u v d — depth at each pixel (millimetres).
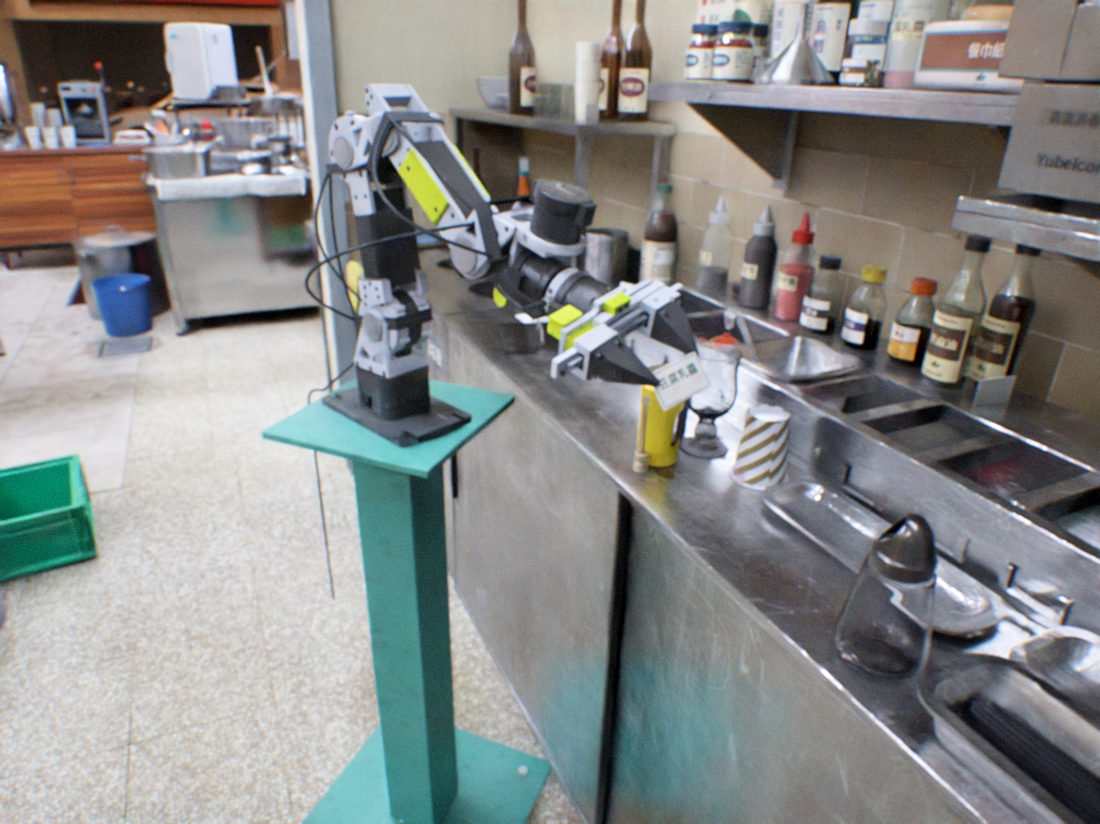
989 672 618
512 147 2523
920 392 1035
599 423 1142
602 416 1166
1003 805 540
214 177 3852
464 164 892
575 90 1730
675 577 937
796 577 795
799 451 1015
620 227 2029
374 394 1041
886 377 1085
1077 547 685
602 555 1084
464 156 2466
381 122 855
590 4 1984
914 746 591
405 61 2272
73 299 4649
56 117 5388
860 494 925
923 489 836
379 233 947
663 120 1766
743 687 836
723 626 854
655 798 1088
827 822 735
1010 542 746
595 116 1710
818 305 1220
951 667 611
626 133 1666
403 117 860
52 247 5319
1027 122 607
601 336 730
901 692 645
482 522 1622
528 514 1345
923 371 1052
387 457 965
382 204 948
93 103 5452
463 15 2290
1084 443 893
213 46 5634
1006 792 536
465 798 1470
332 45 2170
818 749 731
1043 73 584
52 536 2107
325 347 3072
